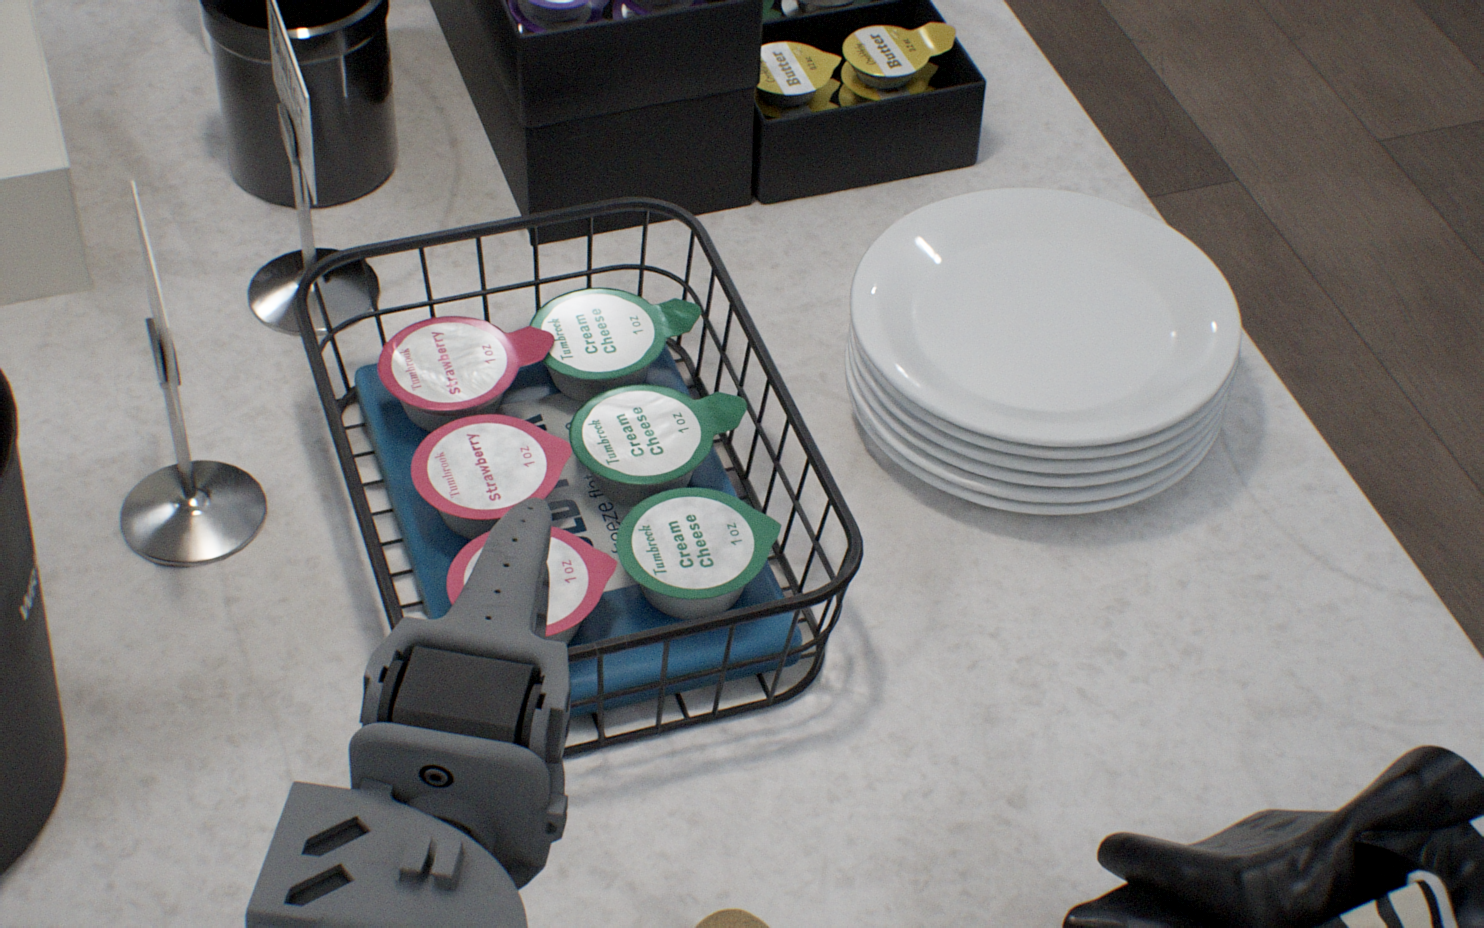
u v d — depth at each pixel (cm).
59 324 107.9
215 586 96.7
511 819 56.9
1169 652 95.4
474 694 56.5
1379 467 226.9
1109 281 104.3
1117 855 82.8
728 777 90.4
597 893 86.4
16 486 79.1
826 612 94.1
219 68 110.7
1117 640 95.8
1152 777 90.9
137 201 92.0
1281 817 86.7
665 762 90.8
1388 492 224.5
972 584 97.8
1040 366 100.2
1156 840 82.8
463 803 56.6
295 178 104.9
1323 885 78.1
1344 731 92.7
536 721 56.3
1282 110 267.8
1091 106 267.5
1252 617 96.9
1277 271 247.5
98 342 107.1
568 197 111.3
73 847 87.3
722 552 92.2
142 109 119.7
